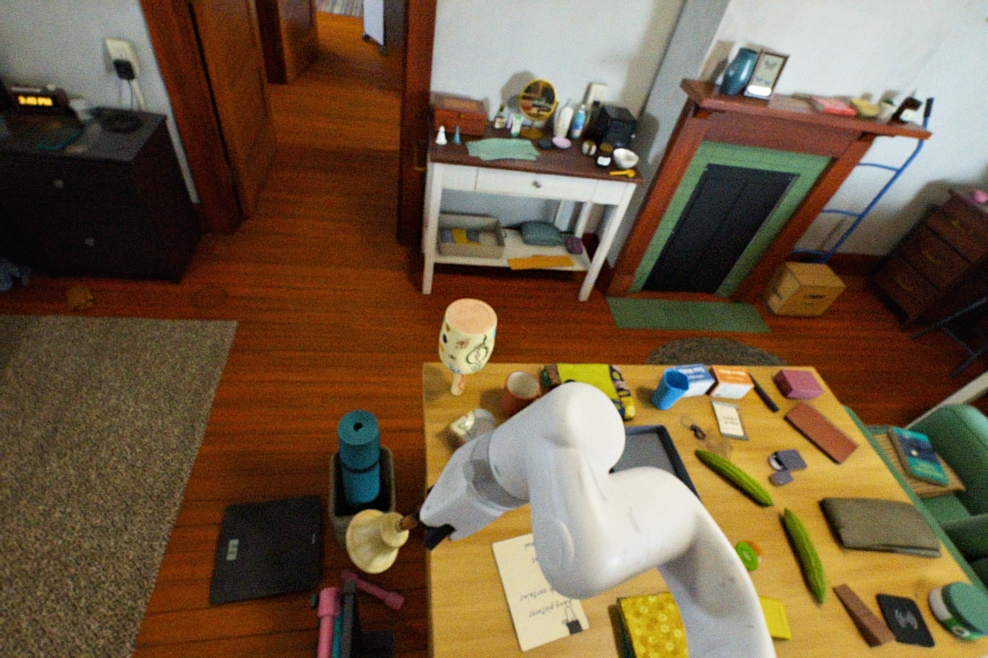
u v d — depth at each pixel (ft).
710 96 5.934
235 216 8.222
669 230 8.129
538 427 1.208
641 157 7.656
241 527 5.029
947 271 9.047
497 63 6.829
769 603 3.053
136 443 5.494
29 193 5.894
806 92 6.658
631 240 8.026
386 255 8.602
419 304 7.898
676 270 8.920
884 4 5.944
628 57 7.002
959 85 8.019
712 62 6.190
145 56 6.214
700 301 9.336
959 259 8.860
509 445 1.307
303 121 11.442
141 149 6.016
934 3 6.012
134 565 4.681
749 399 4.355
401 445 6.095
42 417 5.505
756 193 7.852
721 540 1.180
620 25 6.675
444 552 2.971
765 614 2.998
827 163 7.545
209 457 5.551
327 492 5.520
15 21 5.778
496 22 6.450
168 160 6.825
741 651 1.029
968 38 7.452
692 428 3.966
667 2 6.541
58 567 4.561
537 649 2.704
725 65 6.240
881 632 3.027
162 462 5.402
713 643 1.107
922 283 9.468
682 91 6.602
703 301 9.377
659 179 7.217
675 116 6.753
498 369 4.063
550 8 6.412
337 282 7.905
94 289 6.910
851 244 10.474
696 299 9.381
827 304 9.446
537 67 6.939
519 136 7.158
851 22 6.050
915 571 3.467
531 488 1.202
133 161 5.838
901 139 8.653
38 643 4.163
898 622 3.160
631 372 4.320
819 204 7.983
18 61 6.075
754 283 9.184
